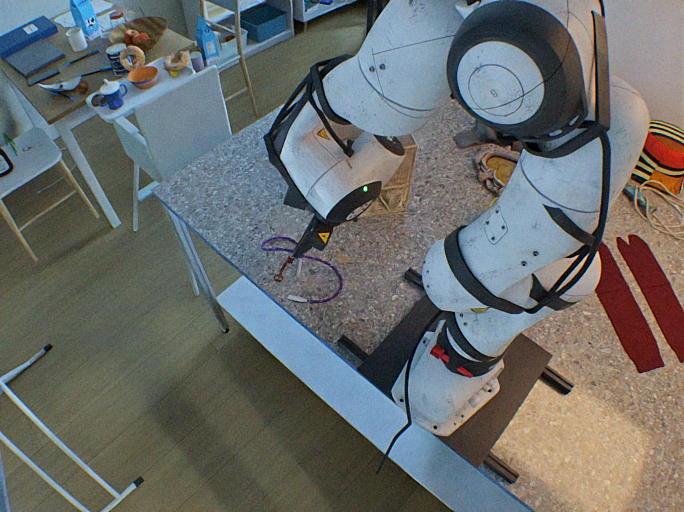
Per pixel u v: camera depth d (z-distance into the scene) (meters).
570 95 0.297
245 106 2.809
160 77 1.714
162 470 1.536
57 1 2.174
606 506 0.714
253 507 1.472
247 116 2.746
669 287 0.995
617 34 1.227
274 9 3.249
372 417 1.449
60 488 1.327
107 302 1.955
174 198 1.160
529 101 0.300
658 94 1.248
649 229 1.110
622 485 0.735
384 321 0.952
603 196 0.366
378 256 1.051
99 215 2.266
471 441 0.776
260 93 2.895
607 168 0.343
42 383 1.713
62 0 2.193
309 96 0.545
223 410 1.680
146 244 2.152
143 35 1.818
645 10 1.115
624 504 0.713
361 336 0.931
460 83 0.326
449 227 1.104
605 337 0.923
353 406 1.471
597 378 0.867
